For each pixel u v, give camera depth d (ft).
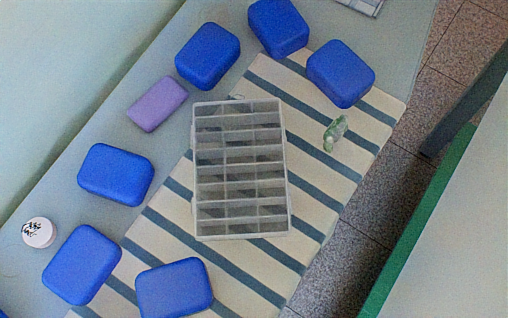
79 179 2.234
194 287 2.070
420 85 5.643
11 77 2.031
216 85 2.493
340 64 2.378
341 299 4.936
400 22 2.584
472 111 4.205
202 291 2.065
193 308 2.048
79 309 2.165
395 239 5.109
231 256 2.225
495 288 0.997
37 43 2.056
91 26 2.302
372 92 2.458
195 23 2.607
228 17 2.614
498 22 5.876
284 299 2.159
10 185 2.413
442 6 5.960
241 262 2.215
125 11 2.469
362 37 2.561
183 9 2.635
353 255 5.068
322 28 2.582
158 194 2.318
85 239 2.145
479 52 5.758
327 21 2.594
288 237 2.246
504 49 3.410
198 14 2.624
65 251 2.131
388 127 2.392
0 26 1.843
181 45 2.568
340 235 5.133
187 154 2.377
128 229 2.275
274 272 2.197
